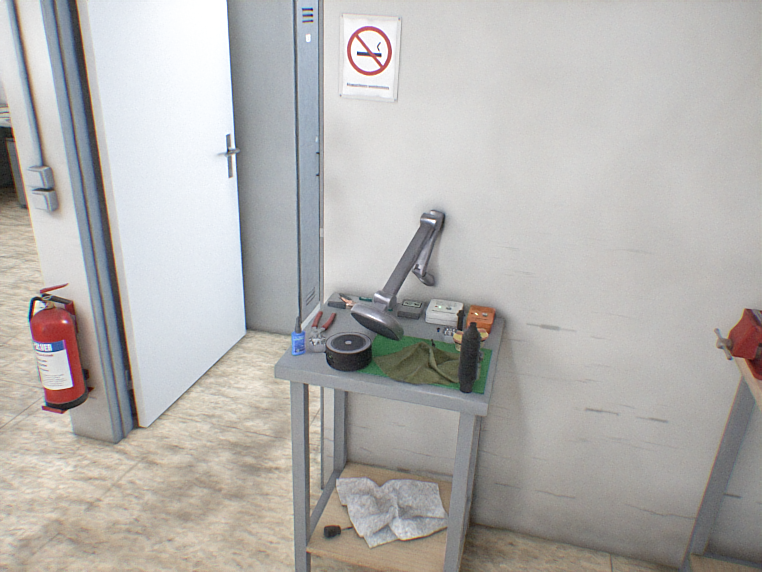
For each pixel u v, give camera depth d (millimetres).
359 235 1963
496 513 2252
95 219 2295
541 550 2192
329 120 1844
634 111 1626
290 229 3245
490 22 1632
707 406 1890
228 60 2891
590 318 1876
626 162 1680
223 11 2790
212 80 2789
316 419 2823
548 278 1861
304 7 2896
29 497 2327
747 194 1635
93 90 2142
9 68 2051
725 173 1629
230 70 2994
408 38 1699
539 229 1811
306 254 3382
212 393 2975
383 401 2187
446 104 1741
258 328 3542
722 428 1905
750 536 2024
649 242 1746
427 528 1989
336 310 1941
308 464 1823
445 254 1915
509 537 2240
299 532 1901
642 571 2127
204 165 2831
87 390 2459
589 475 2090
